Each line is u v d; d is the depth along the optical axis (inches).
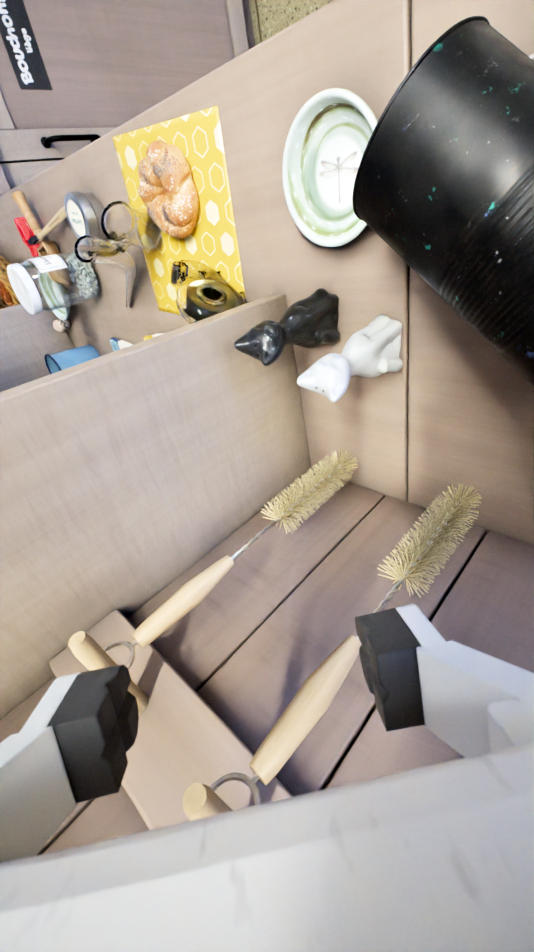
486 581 13.67
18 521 11.42
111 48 35.11
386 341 13.50
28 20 30.69
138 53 36.70
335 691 8.69
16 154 32.13
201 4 39.50
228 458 16.69
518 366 9.10
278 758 7.73
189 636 13.78
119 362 12.34
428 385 14.39
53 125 33.58
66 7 32.14
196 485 15.81
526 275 7.61
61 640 13.33
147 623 10.80
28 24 30.75
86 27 33.44
